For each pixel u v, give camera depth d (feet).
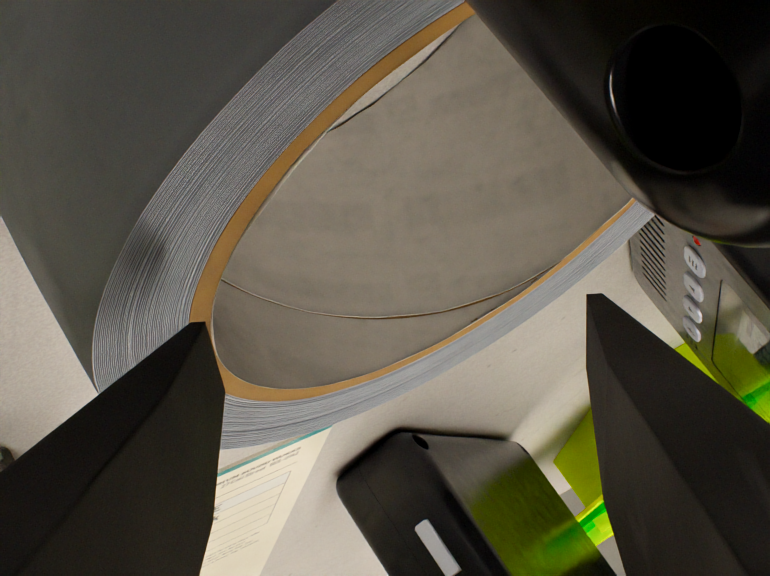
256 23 0.334
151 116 0.352
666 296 1.129
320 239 0.625
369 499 1.183
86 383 0.749
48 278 0.425
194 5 0.346
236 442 0.558
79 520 0.270
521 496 1.339
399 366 0.600
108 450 0.292
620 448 0.313
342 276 0.614
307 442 1.078
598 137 0.183
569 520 1.427
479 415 1.354
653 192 0.179
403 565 1.156
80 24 0.372
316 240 0.624
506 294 0.613
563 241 0.610
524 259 0.616
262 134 0.358
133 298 0.395
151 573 0.314
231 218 0.388
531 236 0.618
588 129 0.185
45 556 0.254
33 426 0.756
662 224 0.950
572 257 0.614
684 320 1.111
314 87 0.354
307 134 0.373
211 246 0.396
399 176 0.648
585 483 1.758
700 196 0.172
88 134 0.373
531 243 0.617
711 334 1.053
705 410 0.280
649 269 1.123
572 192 0.610
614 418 0.314
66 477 0.280
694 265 0.925
